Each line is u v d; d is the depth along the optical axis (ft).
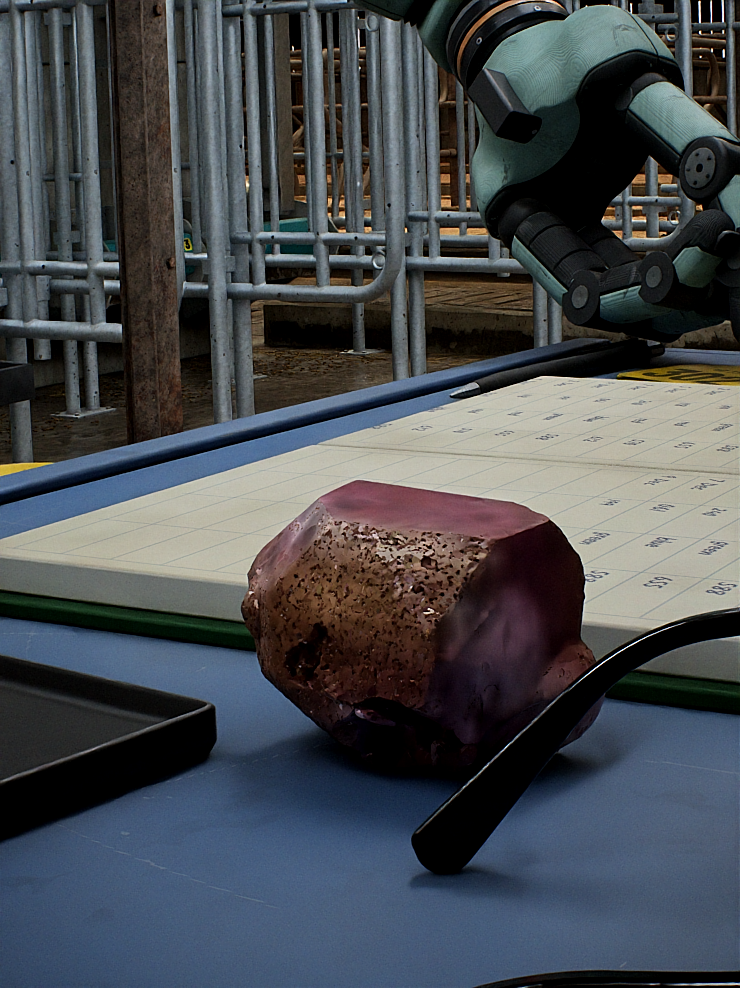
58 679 1.220
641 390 2.196
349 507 1.114
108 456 2.068
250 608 1.125
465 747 1.070
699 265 2.563
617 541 1.460
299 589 1.089
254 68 16.866
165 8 12.365
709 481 1.673
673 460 1.773
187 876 0.960
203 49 16.856
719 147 2.578
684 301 2.605
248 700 1.246
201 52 16.877
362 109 46.442
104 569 1.431
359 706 1.079
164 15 12.363
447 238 22.729
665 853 0.970
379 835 1.008
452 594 1.048
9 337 15.054
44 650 1.374
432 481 1.710
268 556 1.146
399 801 1.057
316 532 1.099
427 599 1.049
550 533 1.097
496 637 1.058
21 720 1.182
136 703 1.179
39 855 0.991
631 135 2.734
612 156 2.834
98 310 14.488
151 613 1.414
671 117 2.660
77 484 1.996
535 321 22.088
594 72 2.721
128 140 9.932
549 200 2.866
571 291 2.720
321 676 1.087
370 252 38.113
